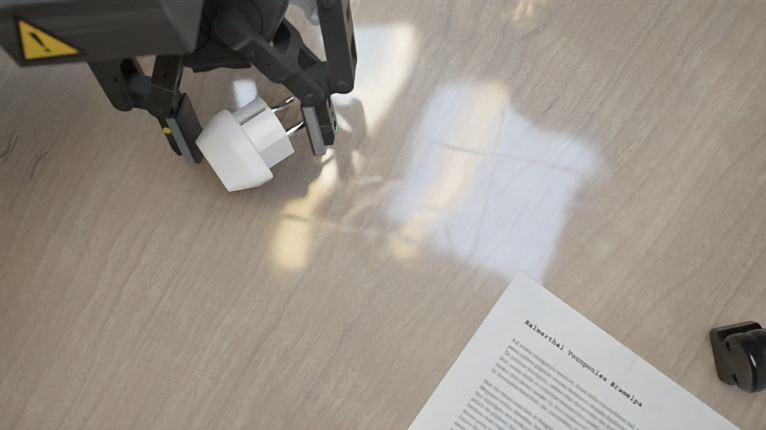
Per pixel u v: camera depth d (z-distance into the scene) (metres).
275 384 0.504
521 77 0.511
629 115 0.509
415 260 0.507
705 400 0.502
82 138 0.511
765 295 0.504
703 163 0.508
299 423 0.503
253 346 0.505
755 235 0.506
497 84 0.511
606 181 0.508
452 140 0.509
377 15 0.513
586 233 0.506
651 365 0.503
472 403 0.503
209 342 0.506
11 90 0.513
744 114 0.509
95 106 0.512
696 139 0.508
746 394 0.502
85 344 0.506
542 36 0.512
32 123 0.512
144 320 0.506
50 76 0.513
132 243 0.508
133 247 0.508
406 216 0.508
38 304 0.507
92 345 0.506
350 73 0.350
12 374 0.506
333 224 0.508
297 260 0.507
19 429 0.504
